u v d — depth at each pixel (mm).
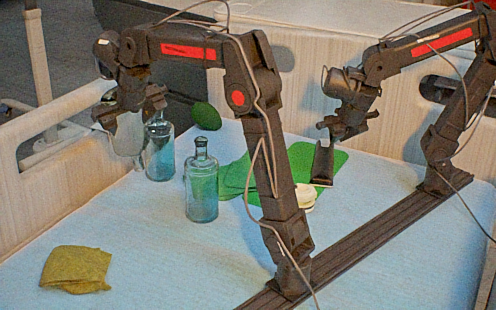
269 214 999
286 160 982
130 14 2415
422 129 1545
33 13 2396
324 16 1744
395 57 1206
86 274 1061
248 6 1832
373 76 1222
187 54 973
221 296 1074
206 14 2546
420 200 1344
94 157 1407
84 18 4885
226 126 1703
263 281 1112
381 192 1402
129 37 1032
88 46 4250
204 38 934
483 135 1476
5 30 4540
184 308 1044
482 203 1377
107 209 1318
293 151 1571
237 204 1343
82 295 1067
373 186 1426
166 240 1222
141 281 1105
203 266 1147
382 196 1387
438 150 1288
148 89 1216
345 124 1343
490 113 3374
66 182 1338
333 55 1573
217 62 938
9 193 1188
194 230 1251
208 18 2158
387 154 1623
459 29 1172
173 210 1320
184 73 2398
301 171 1478
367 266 1162
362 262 1173
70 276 1060
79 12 5043
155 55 1019
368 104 1271
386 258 1184
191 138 1633
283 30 1617
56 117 1257
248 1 1880
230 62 900
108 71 1166
